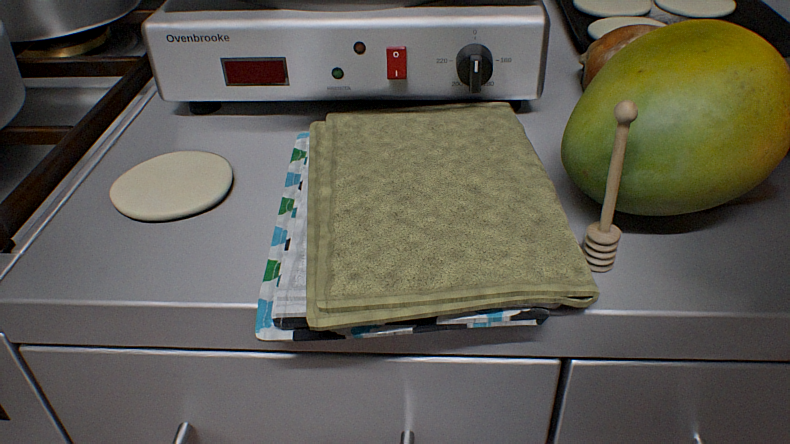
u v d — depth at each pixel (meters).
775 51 0.378
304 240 0.398
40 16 0.692
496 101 0.559
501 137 0.475
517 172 0.436
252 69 0.530
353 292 0.348
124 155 0.523
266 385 0.419
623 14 0.720
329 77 0.531
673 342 0.371
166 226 0.442
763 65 0.362
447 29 0.500
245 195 0.469
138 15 0.782
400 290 0.348
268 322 0.365
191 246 0.423
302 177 0.471
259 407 0.434
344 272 0.360
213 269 0.403
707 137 0.352
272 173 0.492
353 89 0.537
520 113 0.557
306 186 0.446
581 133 0.388
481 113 0.506
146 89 0.711
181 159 0.497
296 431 0.448
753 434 0.420
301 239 0.399
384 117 0.509
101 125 0.560
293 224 0.424
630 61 0.385
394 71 0.517
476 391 0.409
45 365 0.422
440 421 0.431
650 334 0.369
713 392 0.396
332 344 0.391
